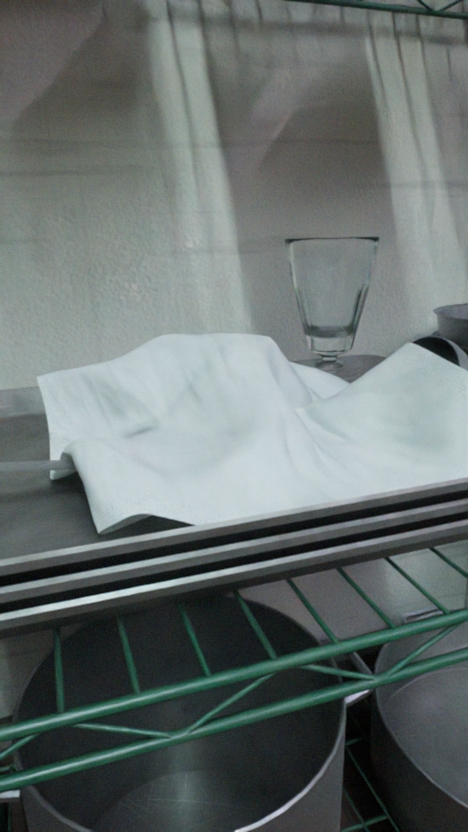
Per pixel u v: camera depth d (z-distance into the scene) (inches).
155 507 12.04
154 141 23.71
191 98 23.69
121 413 17.23
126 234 24.37
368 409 17.00
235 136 24.65
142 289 25.21
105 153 23.26
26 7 21.06
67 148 22.79
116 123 23.08
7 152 22.18
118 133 23.21
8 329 23.95
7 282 23.45
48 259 23.70
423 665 11.62
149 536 10.67
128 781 26.64
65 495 14.62
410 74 26.26
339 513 11.80
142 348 18.20
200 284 25.94
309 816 16.32
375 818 25.66
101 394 17.27
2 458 17.24
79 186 23.30
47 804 15.67
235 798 26.46
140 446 14.93
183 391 17.41
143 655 25.37
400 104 26.51
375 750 26.86
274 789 26.60
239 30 23.53
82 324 24.83
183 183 24.52
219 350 17.65
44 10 21.26
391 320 29.48
